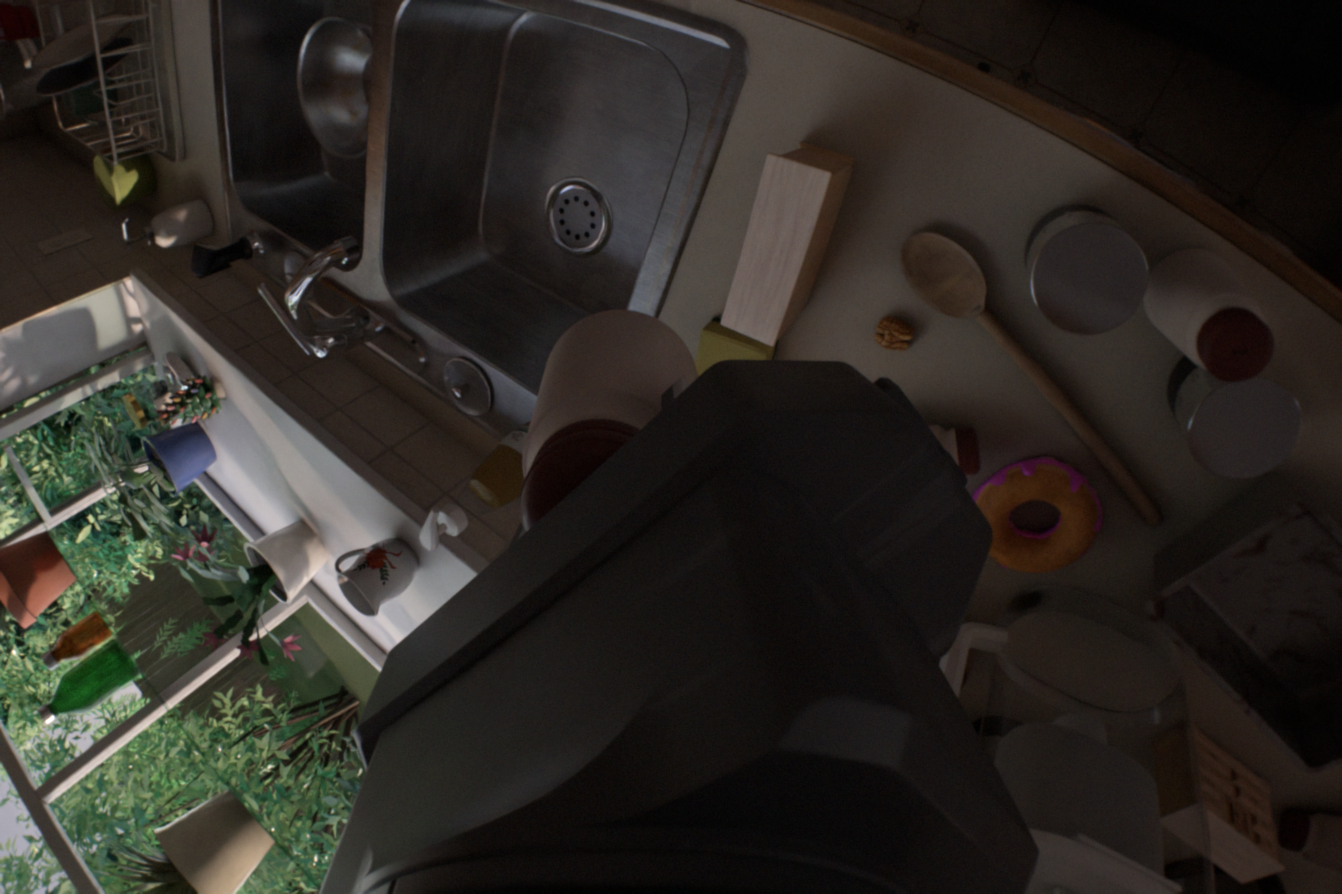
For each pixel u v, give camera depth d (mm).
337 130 886
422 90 653
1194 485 314
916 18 874
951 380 413
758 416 69
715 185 463
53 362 982
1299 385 242
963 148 333
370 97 642
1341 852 257
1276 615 293
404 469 813
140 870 628
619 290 788
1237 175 640
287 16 807
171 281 1034
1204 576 327
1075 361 344
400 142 680
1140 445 333
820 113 383
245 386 884
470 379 776
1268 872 278
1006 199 330
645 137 655
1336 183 530
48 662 789
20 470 991
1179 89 648
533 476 140
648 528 75
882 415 66
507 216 842
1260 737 324
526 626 84
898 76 336
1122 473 341
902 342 419
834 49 353
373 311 830
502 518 784
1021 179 317
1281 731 273
